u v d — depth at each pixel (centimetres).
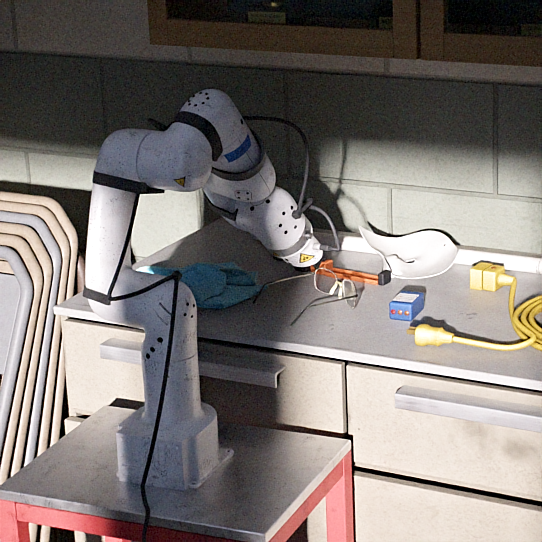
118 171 222.2
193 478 223.2
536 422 220.5
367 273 270.4
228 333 245.8
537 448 225.6
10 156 327.5
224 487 222.4
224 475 226.1
